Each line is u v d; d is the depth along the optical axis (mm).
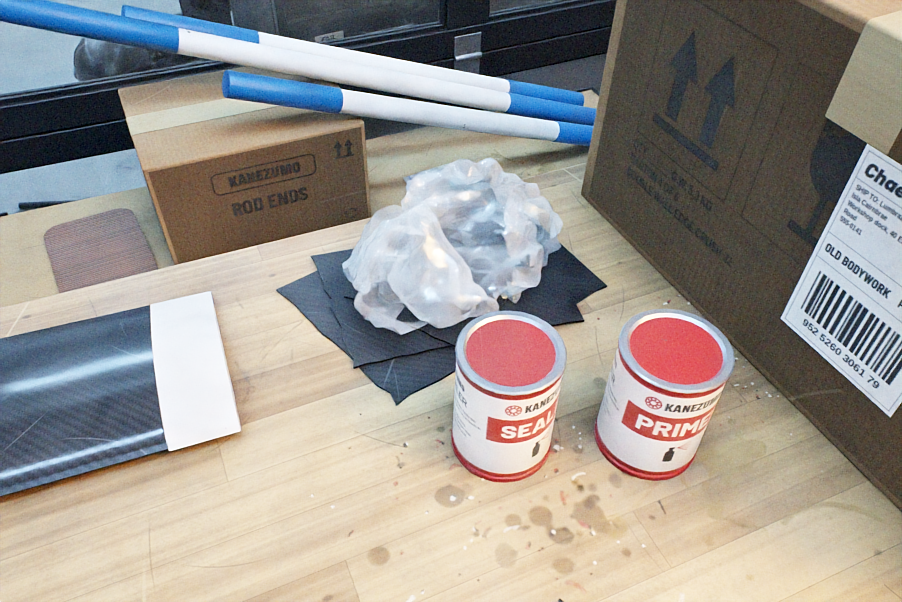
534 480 523
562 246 700
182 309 619
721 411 569
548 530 496
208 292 645
